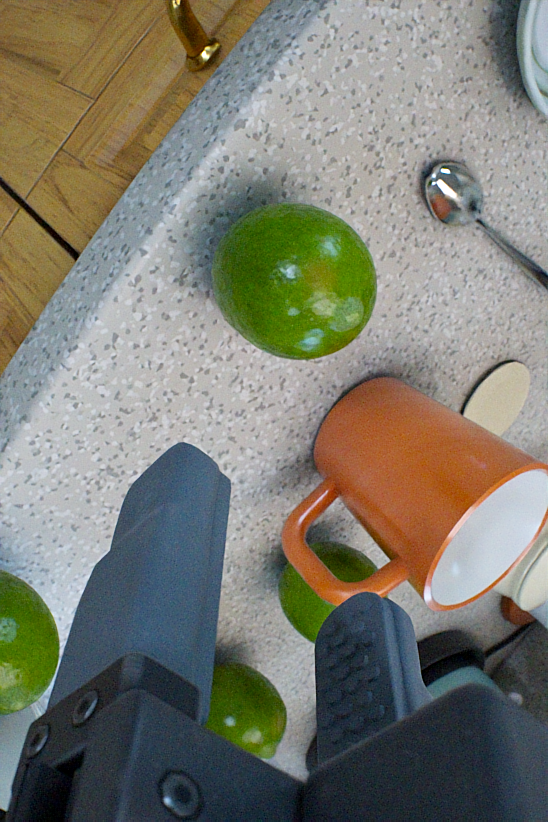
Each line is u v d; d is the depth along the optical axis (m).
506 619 0.656
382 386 0.364
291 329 0.246
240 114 0.259
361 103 0.282
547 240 0.399
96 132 0.387
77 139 0.398
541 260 0.405
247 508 0.374
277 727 0.392
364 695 0.120
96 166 0.376
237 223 0.258
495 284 0.392
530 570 0.455
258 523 0.385
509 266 0.391
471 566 0.362
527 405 0.480
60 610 0.338
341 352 0.352
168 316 0.287
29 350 0.290
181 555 0.099
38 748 0.077
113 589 0.096
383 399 0.355
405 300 0.358
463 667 0.585
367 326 0.353
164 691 0.076
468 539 0.371
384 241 0.329
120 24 0.422
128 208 0.280
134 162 0.366
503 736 0.056
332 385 0.361
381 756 0.062
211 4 0.367
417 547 0.312
